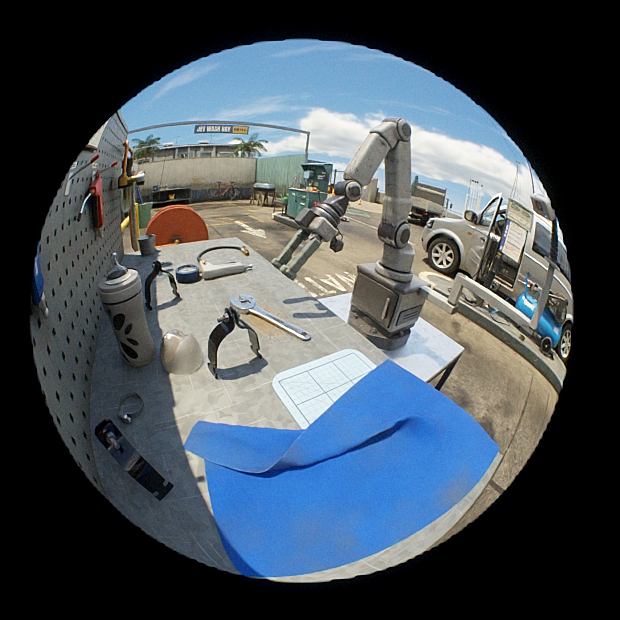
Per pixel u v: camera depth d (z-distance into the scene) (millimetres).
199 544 121
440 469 221
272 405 309
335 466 233
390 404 320
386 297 672
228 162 9620
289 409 303
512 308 402
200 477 201
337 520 174
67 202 183
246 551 129
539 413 1062
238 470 213
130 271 295
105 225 474
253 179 10755
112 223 560
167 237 978
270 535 153
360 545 142
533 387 1387
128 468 134
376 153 436
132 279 273
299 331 451
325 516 179
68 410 148
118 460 131
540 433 823
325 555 132
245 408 299
